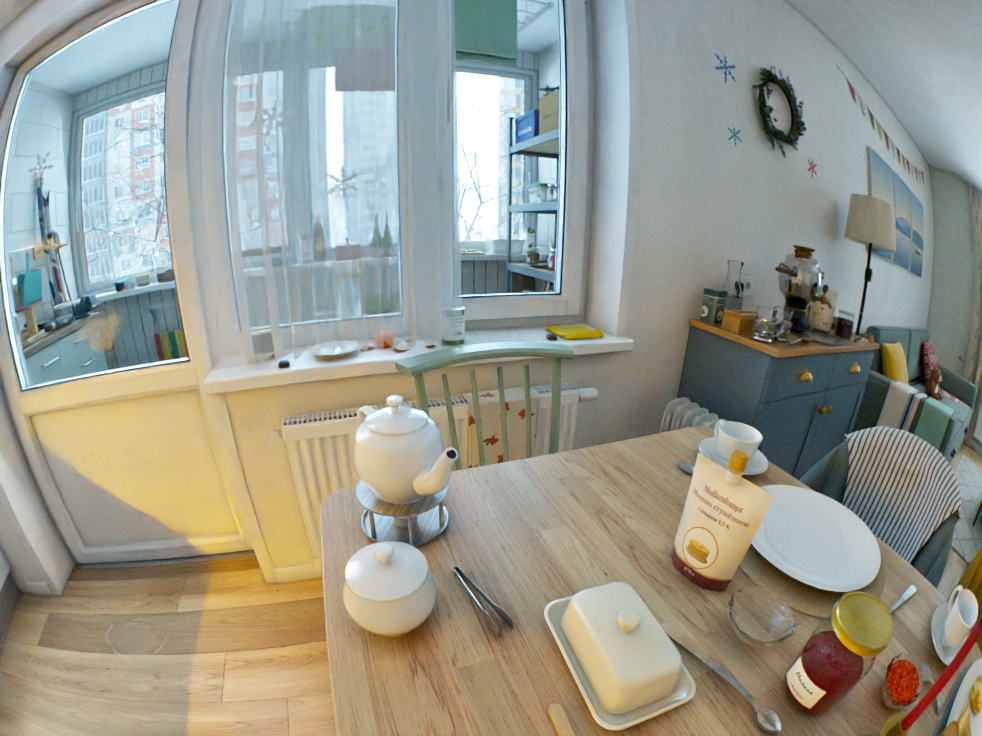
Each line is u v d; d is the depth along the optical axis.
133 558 1.374
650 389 1.541
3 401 0.971
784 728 0.267
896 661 0.252
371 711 0.339
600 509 0.626
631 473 0.716
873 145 1.432
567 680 0.369
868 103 1.300
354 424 1.141
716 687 0.335
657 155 1.165
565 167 1.298
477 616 0.450
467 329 1.445
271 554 1.346
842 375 1.329
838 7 0.595
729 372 1.319
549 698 0.352
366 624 0.391
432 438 0.522
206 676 1.001
